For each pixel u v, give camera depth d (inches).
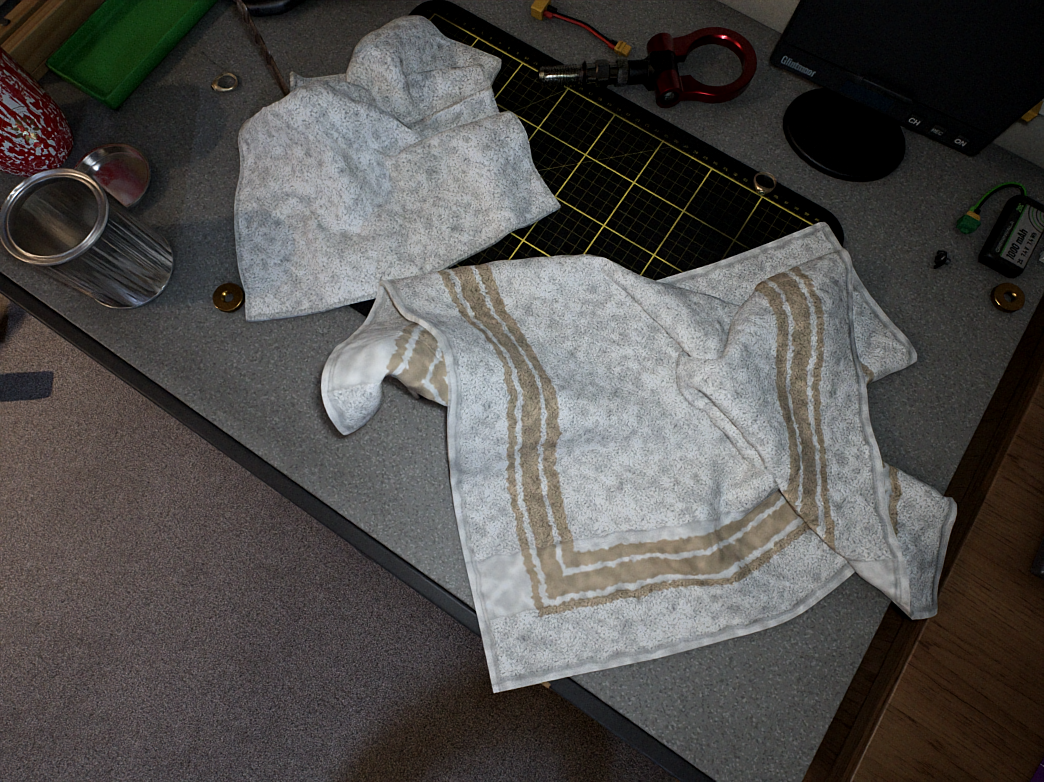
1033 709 16.08
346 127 17.13
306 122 16.67
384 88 18.51
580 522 16.32
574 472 16.61
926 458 16.89
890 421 17.14
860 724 16.57
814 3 15.47
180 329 17.82
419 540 16.38
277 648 43.69
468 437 14.98
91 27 19.99
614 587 15.93
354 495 16.67
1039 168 19.07
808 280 16.50
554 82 19.06
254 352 17.65
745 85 18.93
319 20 20.45
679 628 15.68
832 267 16.87
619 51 19.86
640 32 20.32
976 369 17.50
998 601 16.73
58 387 48.36
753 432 15.05
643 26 20.38
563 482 16.58
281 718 42.60
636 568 16.04
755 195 18.73
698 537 15.38
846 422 16.38
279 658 43.53
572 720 42.54
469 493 16.06
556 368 16.40
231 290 17.89
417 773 41.76
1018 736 15.93
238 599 44.50
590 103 19.53
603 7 20.57
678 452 16.63
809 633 15.80
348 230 18.24
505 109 19.48
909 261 18.31
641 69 19.00
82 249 14.97
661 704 15.40
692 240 18.37
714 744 15.18
